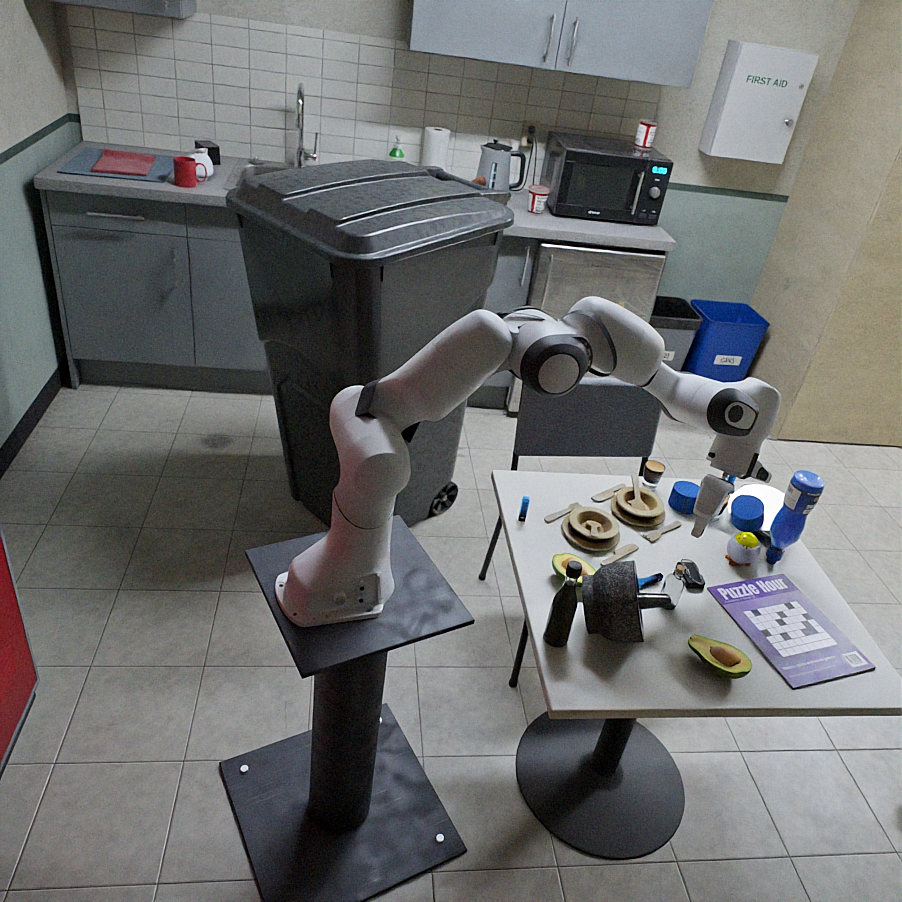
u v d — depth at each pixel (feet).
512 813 6.362
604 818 6.377
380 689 5.260
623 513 5.888
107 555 8.213
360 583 4.539
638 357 4.207
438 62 10.730
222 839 5.859
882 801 6.953
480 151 11.469
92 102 10.518
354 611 4.614
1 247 8.744
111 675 6.955
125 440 10.003
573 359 3.937
